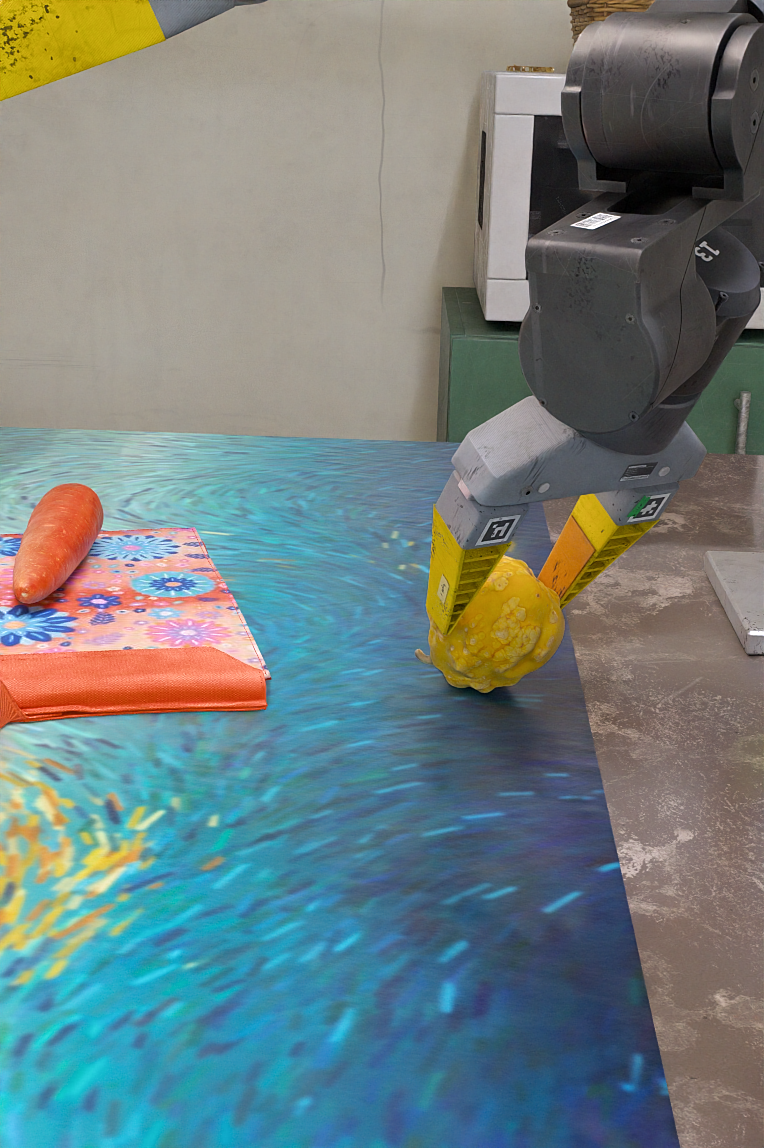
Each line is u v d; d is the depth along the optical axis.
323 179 2.286
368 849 0.661
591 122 0.630
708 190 0.628
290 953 0.582
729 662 0.884
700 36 0.605
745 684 0.853
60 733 0.764
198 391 2.375
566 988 0.565
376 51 2.235
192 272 2.326
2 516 1.116
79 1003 0.548
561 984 0.568
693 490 1.242
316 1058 0.522
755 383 1.901
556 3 2.215
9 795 0.699
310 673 0.848
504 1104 0.501
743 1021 0.550
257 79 2.248
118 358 2.363
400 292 2.331
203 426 2.390
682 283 0.619
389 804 0.701
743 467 1.319
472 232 2.305
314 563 1.032
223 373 2.367
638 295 0.591
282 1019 0.542
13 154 2.280
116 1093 0.501
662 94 0.609
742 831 0.688
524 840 0.672
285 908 0.613
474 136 2.267
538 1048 0.530
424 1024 0.542
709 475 1.289
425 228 2.304
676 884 0.642
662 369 0.603
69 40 0.462
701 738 0.782
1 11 0.459
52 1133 0.481
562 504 1.191
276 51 2.237
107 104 2.260
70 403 2.383
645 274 0.591
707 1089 0.513
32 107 2.262
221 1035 0.532
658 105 0.612
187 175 2.286
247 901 0.617
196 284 2.330
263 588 0.981
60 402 2.382
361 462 1.294
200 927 0.598
